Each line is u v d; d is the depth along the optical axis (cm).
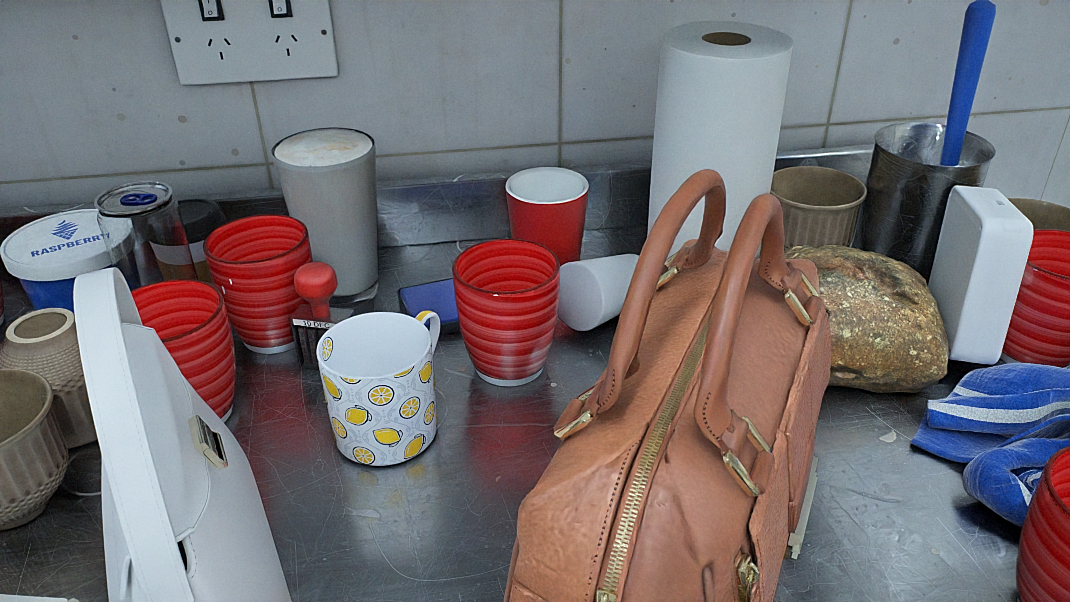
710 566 35.2
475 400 67.8
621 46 84.2
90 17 75.0
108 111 79.6
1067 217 76.7
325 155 71.7
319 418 66.1
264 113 82.1
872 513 57.5
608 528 37.0
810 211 77.8
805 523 47.4
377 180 87.8
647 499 37.0
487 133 86.9
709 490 37.2
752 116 70.3
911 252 78.4
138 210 61.5
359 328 63.4
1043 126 97.4
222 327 61.3
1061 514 44.7
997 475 55.9
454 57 82.1
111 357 37.1
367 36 79.7
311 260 71.5
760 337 46.8
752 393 42.9
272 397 68.3
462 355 72.8
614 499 37.3
